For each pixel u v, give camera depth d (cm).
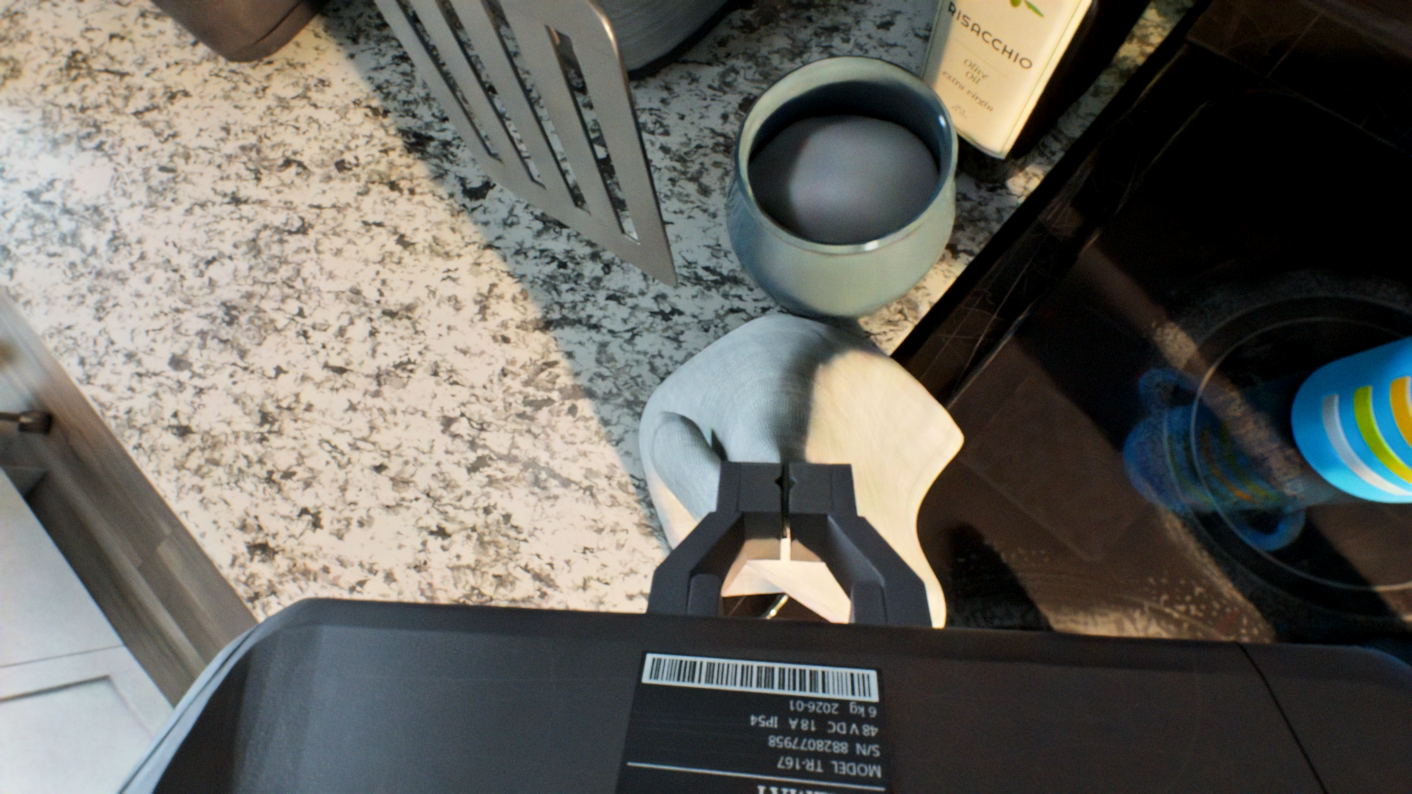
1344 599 25.4
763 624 11.1
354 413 33.8
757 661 10.4
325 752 9.9
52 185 40.4
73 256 39.0
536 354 33.0
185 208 38.4
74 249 39.1
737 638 10.9
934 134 24.9
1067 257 29.7
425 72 15.4
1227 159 29.6
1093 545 27.1
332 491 33.1
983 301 29.8
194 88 40.3
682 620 11.3
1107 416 28.1
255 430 34.5
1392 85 28.2
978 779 8.9
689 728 9.7
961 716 9.6
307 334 35.3
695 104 34.6
